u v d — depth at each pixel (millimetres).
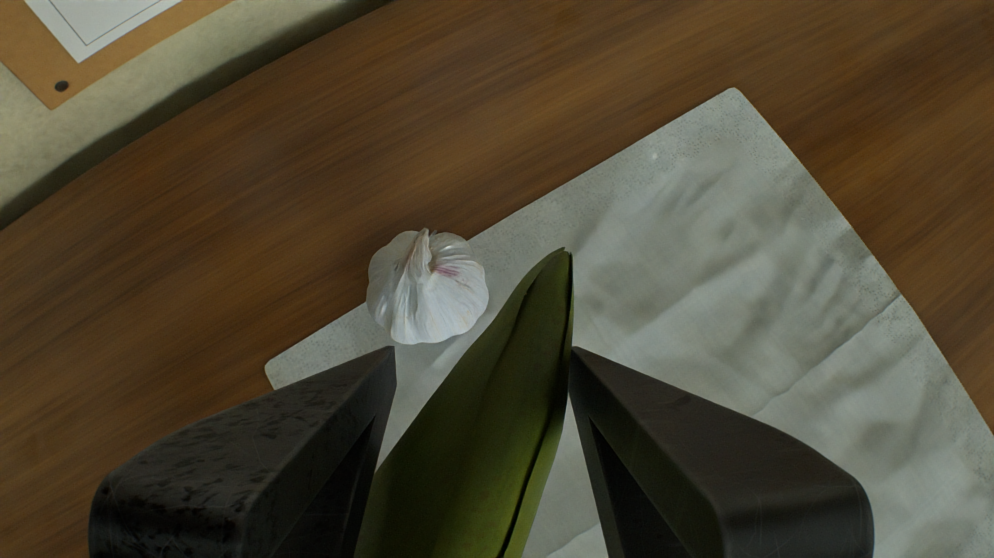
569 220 327
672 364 303
